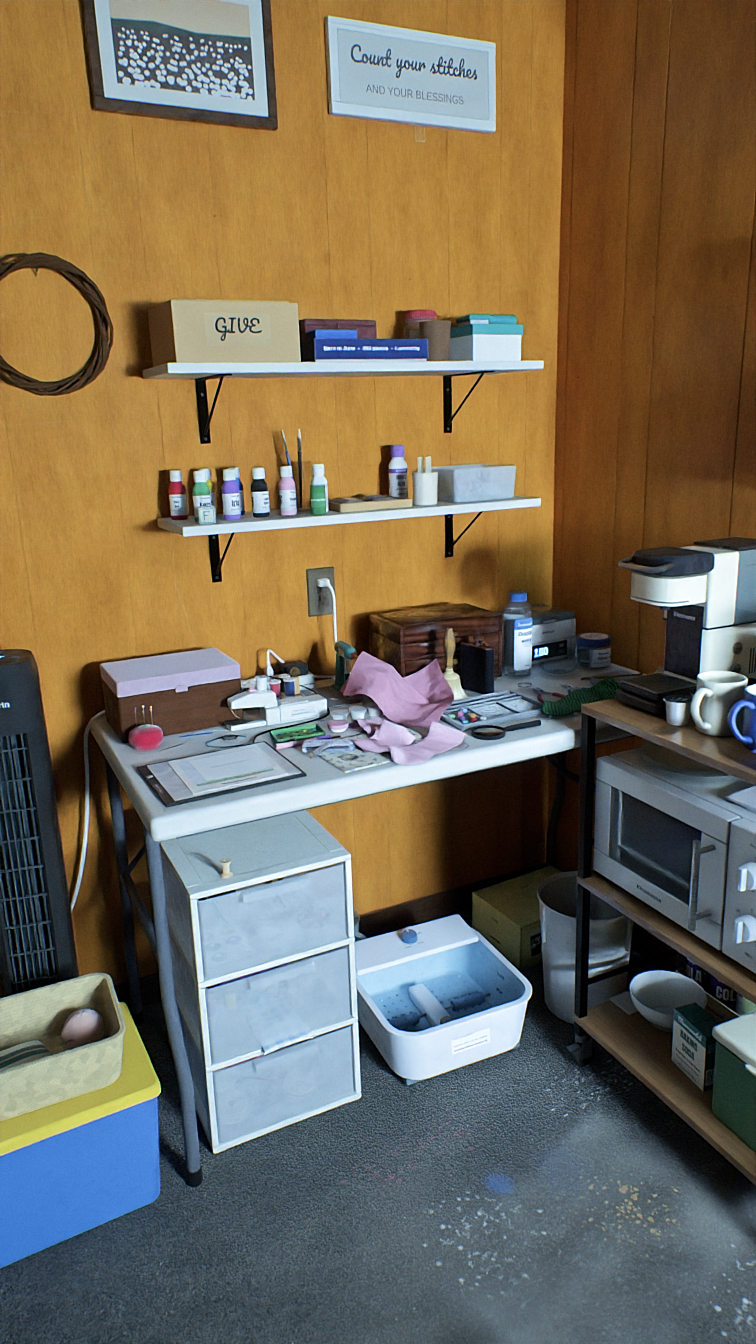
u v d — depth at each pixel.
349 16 1.882
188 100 1.768
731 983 1.478
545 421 2.306
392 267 2.040
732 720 1.440
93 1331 1.411
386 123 1.963
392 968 2.145
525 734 1.749
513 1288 1.452
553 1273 1.474
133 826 2.068
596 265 2.105
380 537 2.176
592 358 2.161
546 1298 1.434
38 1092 1.508
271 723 1.851
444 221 2.069
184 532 1.747
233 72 1.792
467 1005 2.047
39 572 1.858
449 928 2.153
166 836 1.443
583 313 2.168
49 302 1.757
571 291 2.195
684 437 1.936
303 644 2.151
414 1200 1.615
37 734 1.697
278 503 2.046
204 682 1.822
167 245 1.826
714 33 1.737
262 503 1.872
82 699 1.954
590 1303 1.425
